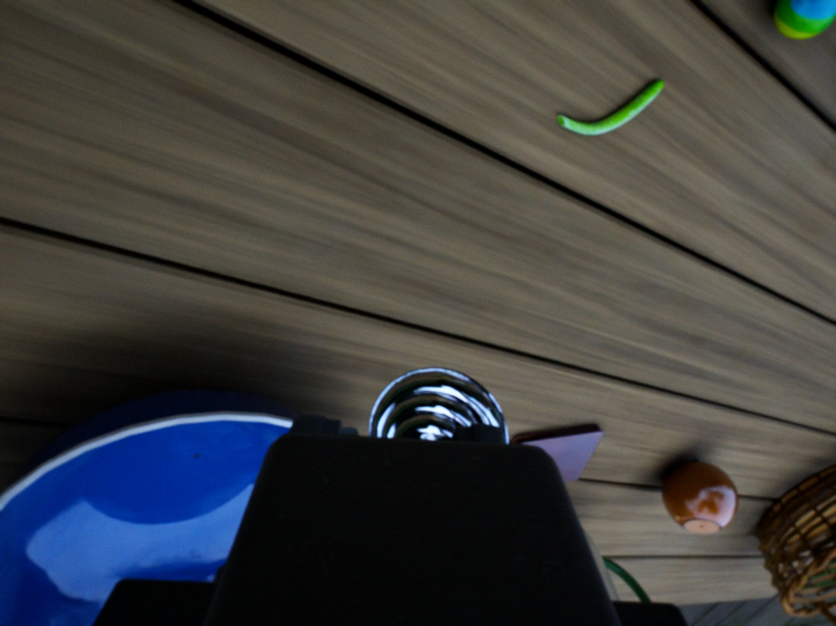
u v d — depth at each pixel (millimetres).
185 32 298
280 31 313
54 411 398
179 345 402
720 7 397
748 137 474
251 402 386
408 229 412
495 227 438
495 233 441
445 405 163
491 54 360
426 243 425
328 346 448
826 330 698
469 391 167
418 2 328
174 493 475
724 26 419
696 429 728
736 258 559
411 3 327
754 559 1099
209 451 462
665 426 697
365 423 512
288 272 399
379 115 358
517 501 61
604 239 484
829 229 584
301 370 453
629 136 432
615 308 540
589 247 484
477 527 57
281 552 53
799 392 767
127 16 286
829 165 529
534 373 554
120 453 433
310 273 405
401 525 57
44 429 405
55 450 346
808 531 888
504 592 50
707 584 1088
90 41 286
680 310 576
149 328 387
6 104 289
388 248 416
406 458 67
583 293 513
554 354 548
